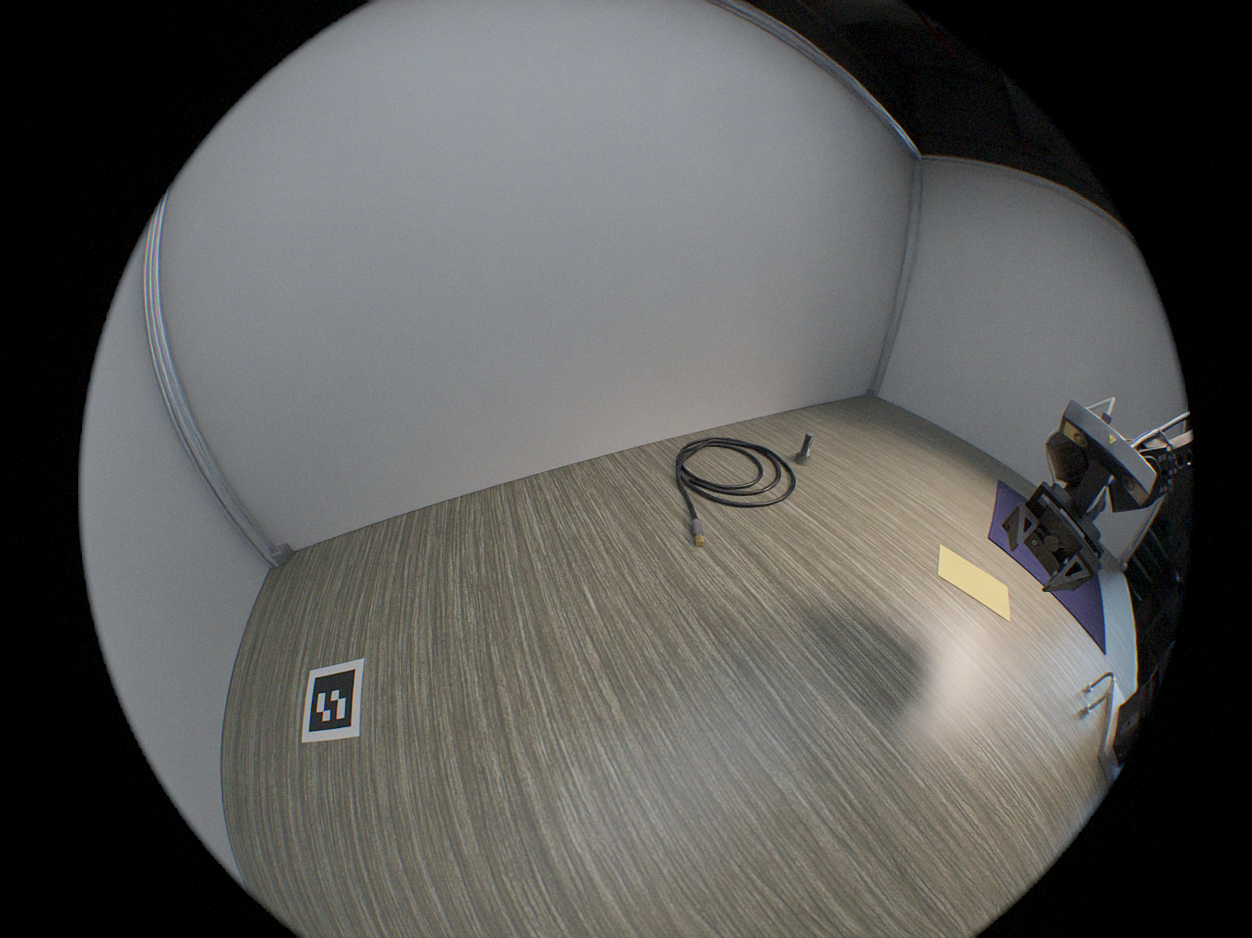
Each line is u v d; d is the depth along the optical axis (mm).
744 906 86
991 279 415
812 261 512
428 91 118
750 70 202
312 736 148
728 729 206
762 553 365
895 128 290
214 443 189
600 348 446
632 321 442
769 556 361
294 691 177
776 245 457
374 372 305
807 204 419
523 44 111
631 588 329
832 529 394
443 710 209
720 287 470
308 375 253
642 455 569
